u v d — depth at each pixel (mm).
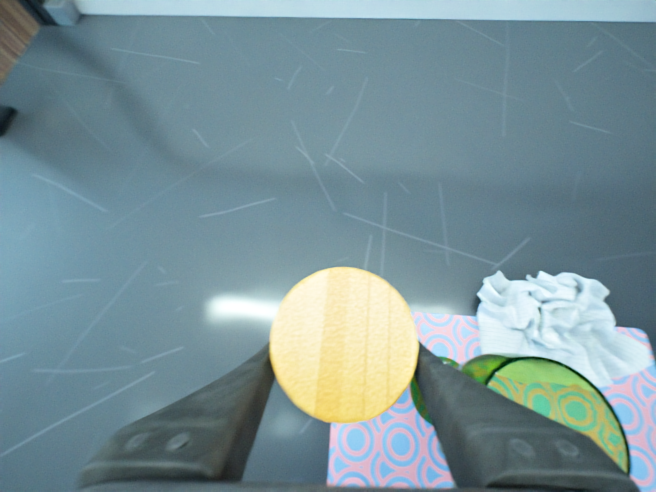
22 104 520
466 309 361
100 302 379
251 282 383
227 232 411
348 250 395
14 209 437
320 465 306
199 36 575
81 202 438
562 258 381
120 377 345
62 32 593
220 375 342
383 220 411
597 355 326
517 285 339
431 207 416
